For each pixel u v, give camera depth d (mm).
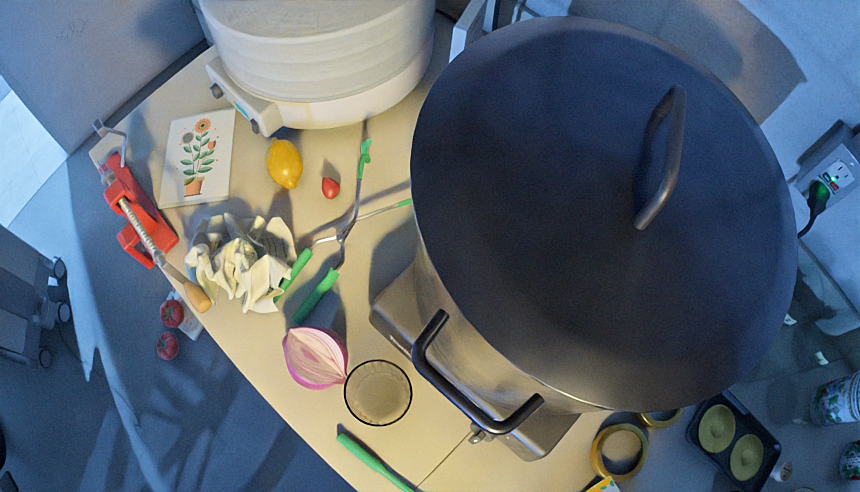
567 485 504
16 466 1102
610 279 255
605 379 242
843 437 517
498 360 292
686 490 499
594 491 493
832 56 349
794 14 358
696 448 504
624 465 514
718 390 245
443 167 282
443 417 531
